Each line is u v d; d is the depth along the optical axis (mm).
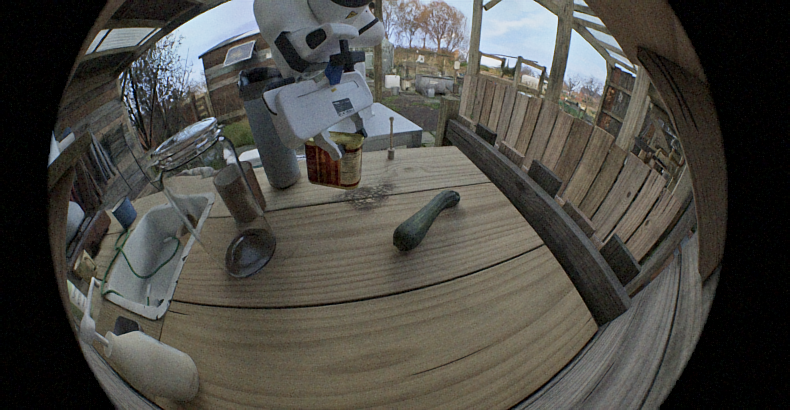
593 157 630
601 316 154
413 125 676
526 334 172
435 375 152
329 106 248
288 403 116
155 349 63
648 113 1040
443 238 300
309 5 196
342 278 246
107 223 200
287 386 132
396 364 164
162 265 305
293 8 170
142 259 254
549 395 90
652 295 66
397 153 517
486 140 495
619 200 498
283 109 190
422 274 252
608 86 1732
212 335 152
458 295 226
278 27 178
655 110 352
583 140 673
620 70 1315
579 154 717
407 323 201
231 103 3363
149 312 128
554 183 298
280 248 277
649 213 344
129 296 163
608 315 141
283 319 194
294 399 122
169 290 175
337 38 189
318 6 190
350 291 232
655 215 290
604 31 756
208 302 186
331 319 202
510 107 1174
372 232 309
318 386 138
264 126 296
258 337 169
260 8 156
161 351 70
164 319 136
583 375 77
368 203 362
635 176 396
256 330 176
